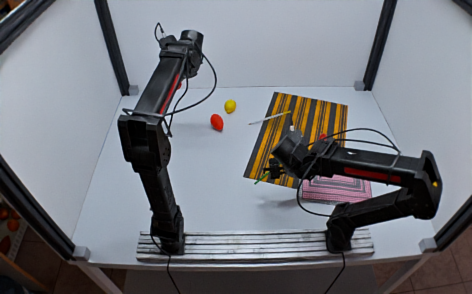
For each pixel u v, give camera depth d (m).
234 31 1.262
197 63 0.804
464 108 0.767
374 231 0.930
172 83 0.664
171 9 1.190
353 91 1.424
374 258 0.868
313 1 1.158
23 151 0.723
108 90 1.295
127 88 1.426
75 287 1.561
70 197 0.958
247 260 0.878
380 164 0.602
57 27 0.871
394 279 1.087
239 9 1.191
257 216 0.992
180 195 1.059
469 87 0.740
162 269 0.905
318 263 0.872
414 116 1.046
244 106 1.369
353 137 1.217
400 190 0.648
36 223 0.724
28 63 0.738
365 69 1.381
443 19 0.825
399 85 1.146
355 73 1.399
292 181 1.078
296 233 0.916
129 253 0.914
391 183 0.602
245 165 1.140
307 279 1.352
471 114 0.738
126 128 0.591
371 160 0.621
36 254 1.693
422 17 0.938
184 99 1.419
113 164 1.164
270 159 0.891
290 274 1.374
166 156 0.646
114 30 1.245
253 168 1.124
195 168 1.139
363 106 1.348
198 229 0.967
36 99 0.781
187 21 1.229
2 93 0.641
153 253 0.887
